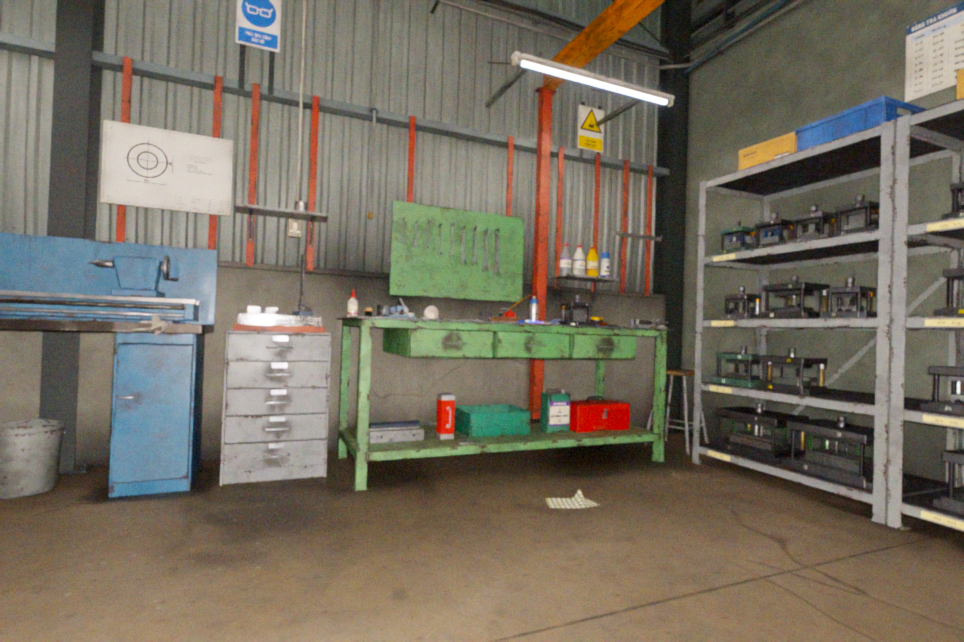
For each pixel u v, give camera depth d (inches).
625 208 162.41
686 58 167.64
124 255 104.52
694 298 163.03
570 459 127.11
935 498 88.62
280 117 126.12
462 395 140.91
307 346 103.45
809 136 108.83
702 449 125.30
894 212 89.20
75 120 102.38
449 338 105.17
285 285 122.49
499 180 149.66
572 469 117.75
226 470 97.58
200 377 103.35
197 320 102.07
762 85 143.08
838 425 102.83
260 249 124.90
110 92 112.12
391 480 104.65
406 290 132.94
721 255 122.09
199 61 118.53
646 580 65.21
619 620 55.84
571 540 77.11
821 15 128.32
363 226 134.33
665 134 173.08
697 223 162.96
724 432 150.74
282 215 118.56
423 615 55.57
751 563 71.18
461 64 145.43
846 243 95.87
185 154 112.73
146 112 114.37
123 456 89.78
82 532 74.28
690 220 165.70
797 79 133.60
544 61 120.54
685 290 166.63
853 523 88.33
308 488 97.76
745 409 123.19
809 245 102.39
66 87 101.79
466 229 139.69
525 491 100.25
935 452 103.58
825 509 95.27
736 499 99.52
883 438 88.87
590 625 54.69
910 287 108.59
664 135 173.44
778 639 53.24
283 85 126.13
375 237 136.38
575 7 160.21
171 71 112.96
